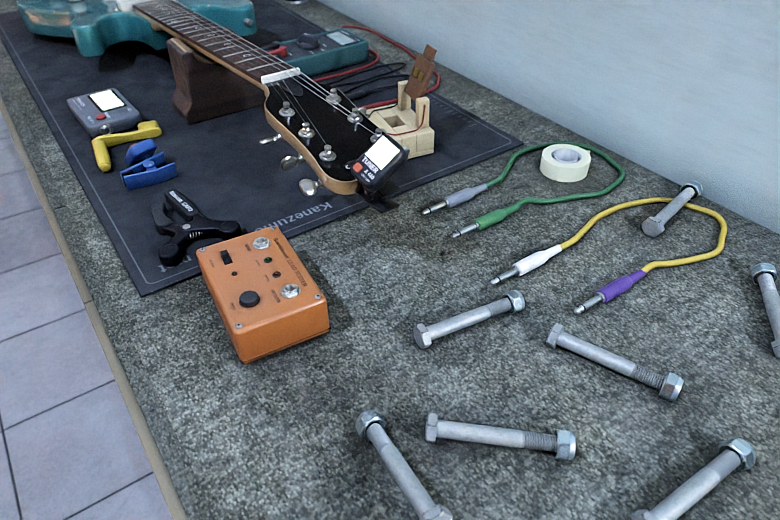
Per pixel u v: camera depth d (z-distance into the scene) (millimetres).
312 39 900
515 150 737
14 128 804
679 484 398
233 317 460
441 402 449
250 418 441
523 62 805
